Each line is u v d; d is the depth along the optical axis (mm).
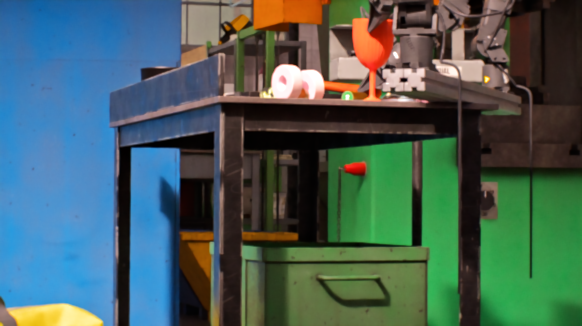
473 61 3785
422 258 3113
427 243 4445
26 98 4085
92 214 4080
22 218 4061
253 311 3075
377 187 4406
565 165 4569
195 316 7938
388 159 4423
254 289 3073
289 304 3024
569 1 4799
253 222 8350
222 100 2861
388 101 2962
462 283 3006
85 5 4118
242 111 2892
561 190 4599
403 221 4425
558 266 4579
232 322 2858
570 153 4645
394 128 2989
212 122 2956
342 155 4637
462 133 3027
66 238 4069
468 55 3881
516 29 10432
